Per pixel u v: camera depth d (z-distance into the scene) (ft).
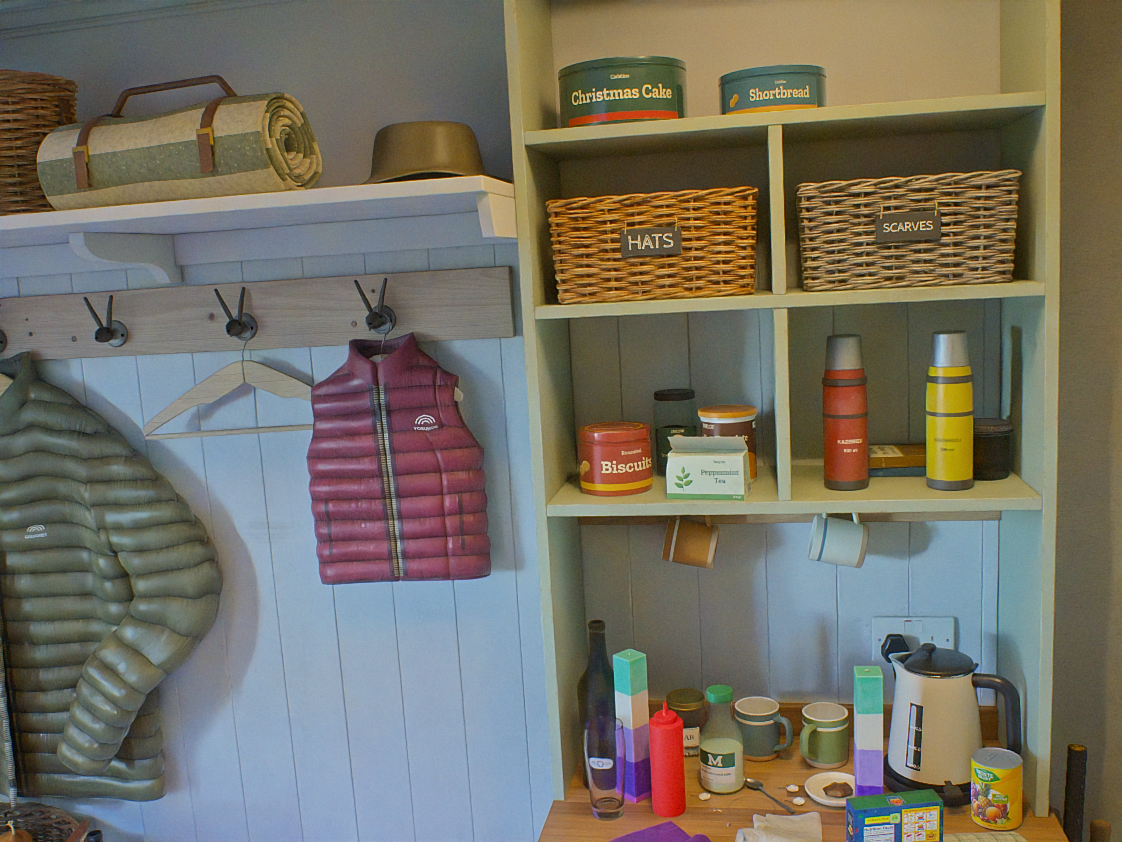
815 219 5.125
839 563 5.919
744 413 5.639
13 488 6.809
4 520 6.844
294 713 7.076
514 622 6.665
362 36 6.244
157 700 7.097
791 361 6.073
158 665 6.683
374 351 6.429
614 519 6.367
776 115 4.975
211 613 6.779
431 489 6.336
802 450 6.144
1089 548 5.961
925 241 5.043
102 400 6.969
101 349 6.820
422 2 6.143
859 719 5.200
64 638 7.009
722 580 6.363
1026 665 5.424
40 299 6.847
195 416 6.857
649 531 6.398
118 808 7.489
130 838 7.513
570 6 5.988
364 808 7.097
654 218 5.237
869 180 5.029
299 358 6.648
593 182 6.127
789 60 5.811
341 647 6.928
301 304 6.504
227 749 7.229
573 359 6.314
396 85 6.253
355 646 6.907
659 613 6.471
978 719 5.542
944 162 5.744
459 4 6.105
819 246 5.140
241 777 7.249
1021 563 5.489
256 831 7.294
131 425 6.957
